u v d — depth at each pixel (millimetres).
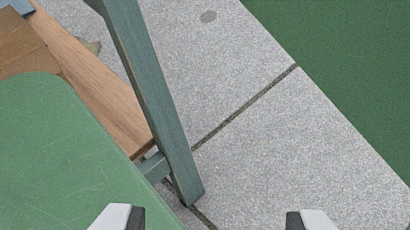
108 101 906
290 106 1024
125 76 1121
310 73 242
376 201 906
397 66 179
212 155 997
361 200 910
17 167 459
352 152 957
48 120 479
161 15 1192
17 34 830
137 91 768
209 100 1059
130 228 92
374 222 888
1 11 865
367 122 216
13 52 811
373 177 928
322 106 1013
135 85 758
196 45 1134
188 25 1165
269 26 257
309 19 218
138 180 435
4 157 466
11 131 479
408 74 175
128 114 886
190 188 928
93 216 425
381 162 939
